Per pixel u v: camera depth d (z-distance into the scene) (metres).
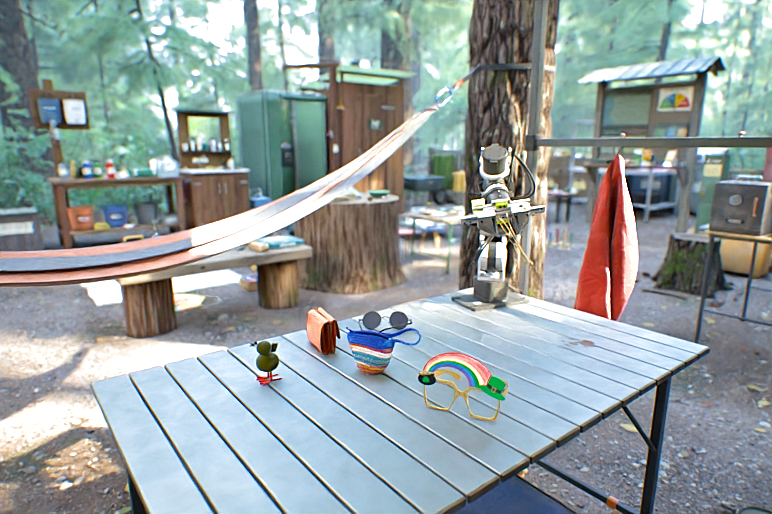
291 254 3.614
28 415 2.258
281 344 1.207
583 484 1.469
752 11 30.405
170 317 3.248
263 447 0.796
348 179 2.027
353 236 4.052
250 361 1.112
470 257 2.677
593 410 0.917
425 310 1.467
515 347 1.193
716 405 2.364
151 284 3.111
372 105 8.034
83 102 5.966
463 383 1.012
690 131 6.558
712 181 6.278
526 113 2.440
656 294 4.120
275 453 0.780
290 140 8.608
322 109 7.832
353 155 7.977
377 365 1.030
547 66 2.429
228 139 7.119
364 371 1.046
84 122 5.958
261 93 7.178
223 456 0.772
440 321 1.368
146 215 6.266
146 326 3.148
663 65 6.647
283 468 0.744
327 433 0.840
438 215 4.835
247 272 4.801
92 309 3.707
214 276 4.620
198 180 6.472
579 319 1.391
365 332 1.065
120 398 0.948
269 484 0.709
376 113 8.109
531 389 0.988
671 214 8.975
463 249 2.722
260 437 0.823
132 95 11.467
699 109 6.441
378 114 8.128
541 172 2.583
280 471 0.737
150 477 0.723
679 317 3.579
